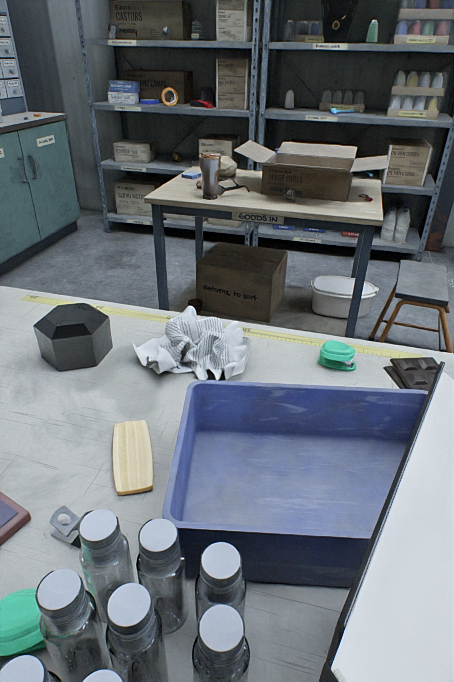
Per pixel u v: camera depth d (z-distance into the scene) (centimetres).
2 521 40.0
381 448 49.5
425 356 65.4
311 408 48.2
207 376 59.4
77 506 43.0
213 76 334.3
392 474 46.5
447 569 13.7
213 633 24.8
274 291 204.3
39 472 46.4
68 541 39.8
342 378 60.6
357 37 299.9
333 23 267.8
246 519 41.7
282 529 32.9
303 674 31.8
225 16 279.3
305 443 49.9
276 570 35.8
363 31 297.4
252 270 197.6
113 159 353.4
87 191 410.0
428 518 15.3
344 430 49.7
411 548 14.3
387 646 11.8
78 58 352.2
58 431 51.4
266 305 202.5
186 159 358.2
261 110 291.4
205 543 34.3
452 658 11.6
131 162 344.6
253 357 64.4
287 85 325.0
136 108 311.3
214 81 335.9
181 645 33.2
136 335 68.8
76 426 52.1
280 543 33.8
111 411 54.3
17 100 318.1
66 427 51.9
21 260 312.4
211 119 350.4
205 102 308.2
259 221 171.3
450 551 14.3
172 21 302.4
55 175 325.7
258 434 50.5
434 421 19.3
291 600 36.0
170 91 325.6
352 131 329.6
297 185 176.8
